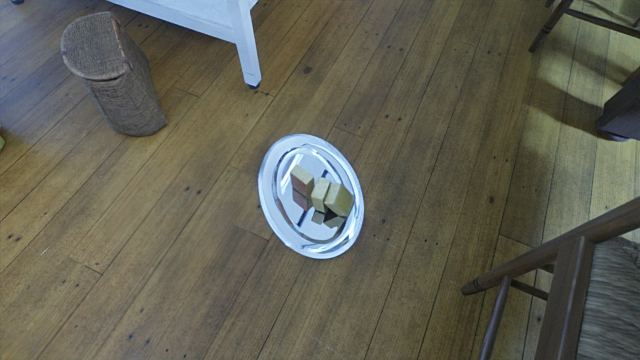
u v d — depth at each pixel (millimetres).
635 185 1039
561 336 418
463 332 832
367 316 844
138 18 1325
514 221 973
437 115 1144
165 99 1143
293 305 851
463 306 861
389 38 1313
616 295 428
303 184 913
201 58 1236
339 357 800
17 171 1001
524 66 1263
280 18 1350
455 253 924
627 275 438
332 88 1186
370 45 1292
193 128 1091
